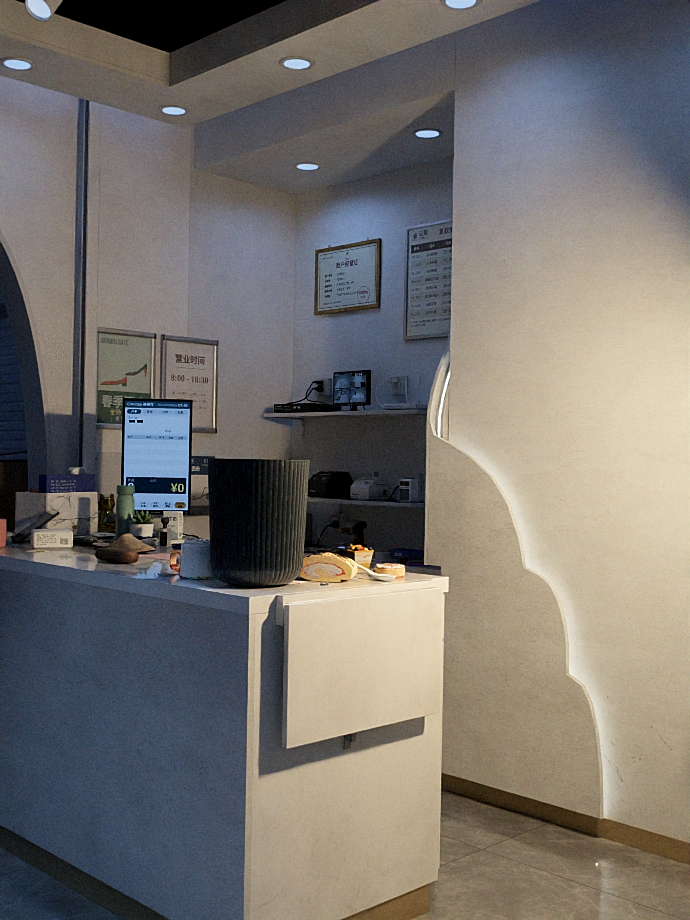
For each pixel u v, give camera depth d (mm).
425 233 4882
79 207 4647
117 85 4290
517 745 3607
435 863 2851
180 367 5024
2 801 3212
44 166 4527
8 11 3808
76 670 2914
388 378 5046
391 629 2650
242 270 5295
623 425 3398
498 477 3752
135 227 4851
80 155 4647
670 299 3287
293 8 3757
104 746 2807
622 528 3396
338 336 5295
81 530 4095
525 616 3591
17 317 4545
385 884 2713
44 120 4524
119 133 4785
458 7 3486
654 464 3318
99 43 4071
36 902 2856
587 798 3408
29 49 3925
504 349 3741
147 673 2669
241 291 5292
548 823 3558
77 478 4085
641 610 3344
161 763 2620
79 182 4646
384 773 2705
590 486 3483
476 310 3833
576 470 3522
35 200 4499
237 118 4841
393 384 4975
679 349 3263
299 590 2523
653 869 3170
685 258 3253
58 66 4092
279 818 2456
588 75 3509
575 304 3533
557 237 3588
